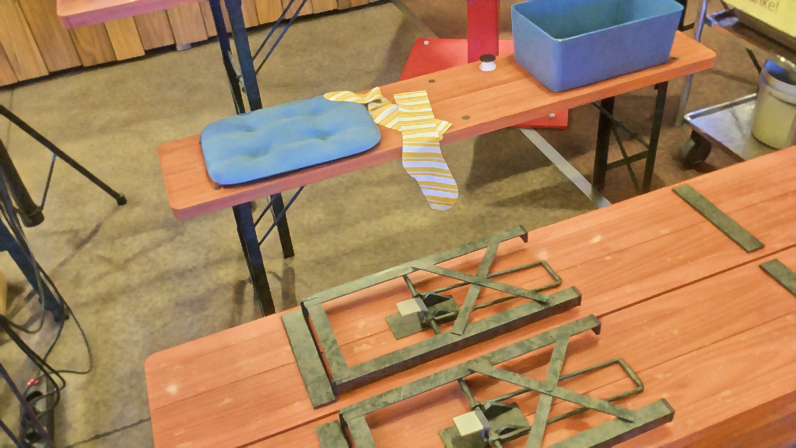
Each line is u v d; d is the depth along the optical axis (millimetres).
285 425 1104
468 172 2165
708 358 1137
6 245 1628
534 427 1016
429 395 1126
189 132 2469
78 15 1351
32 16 2680
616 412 1018
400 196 2099
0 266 1994
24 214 1877
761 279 1261
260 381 1176
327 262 1903
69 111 2649
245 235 1450
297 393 1151
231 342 1249
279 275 1878
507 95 1560
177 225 2075
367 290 1322
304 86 2658
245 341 1248
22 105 2714
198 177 1409
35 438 1486
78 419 1572
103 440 1524
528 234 1407
